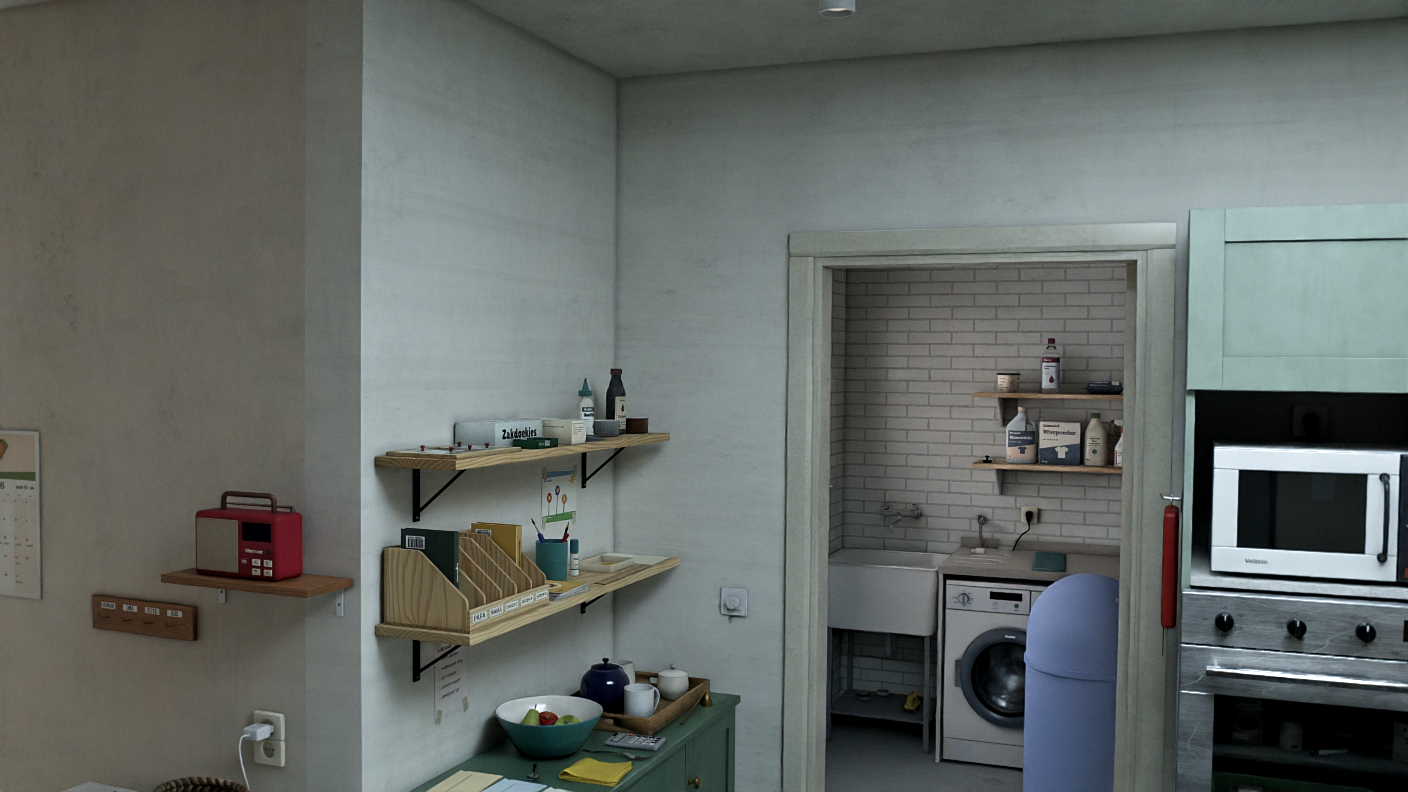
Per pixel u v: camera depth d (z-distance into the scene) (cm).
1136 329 316.8
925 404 613.5
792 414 350.9
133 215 280.7
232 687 272.8
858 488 627.5
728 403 359.8
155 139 277.7
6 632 300.1
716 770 344.6
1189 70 310.3
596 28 314.4
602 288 364.2
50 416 292.3
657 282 367.5
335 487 260.6
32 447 294.3
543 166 329.1
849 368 627.8
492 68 303.7
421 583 260.2
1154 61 313.4
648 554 370.7
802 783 352.5
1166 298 312.4
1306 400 302.0
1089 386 569.1
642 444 370.5
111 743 287.4
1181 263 312.3
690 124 362.3
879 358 621.8
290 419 264.7
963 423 606.6
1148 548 315.4
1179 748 256.6
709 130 360.1
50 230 291.0
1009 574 538.9
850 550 623.7
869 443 624.8
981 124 330.5
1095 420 569.4
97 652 288.3
